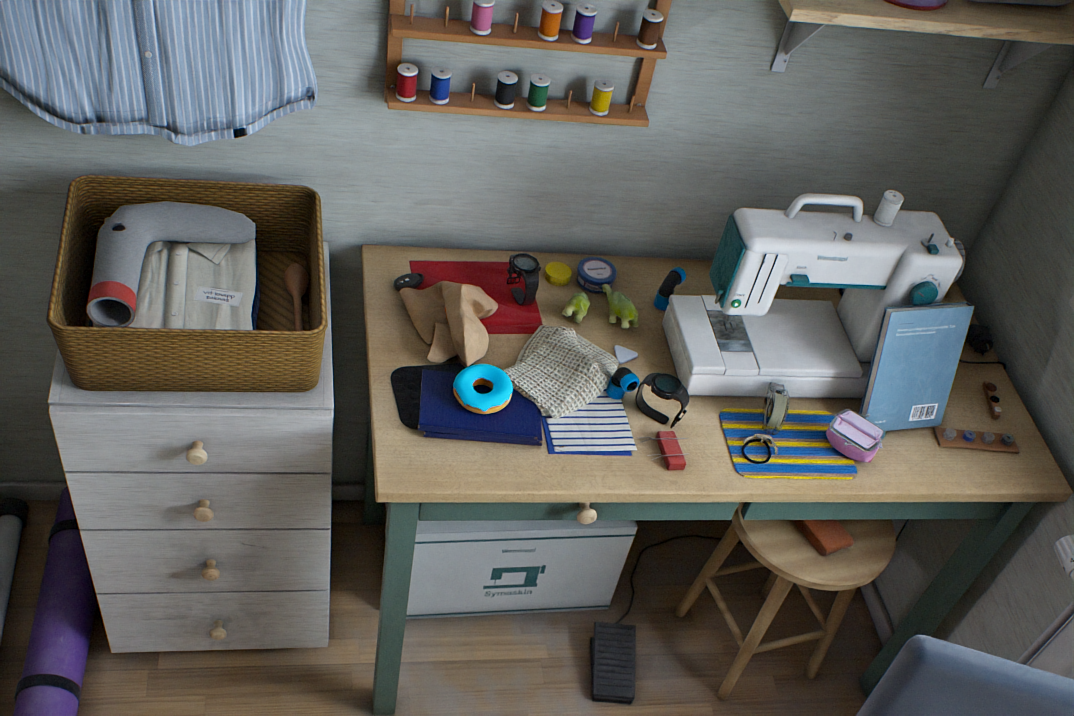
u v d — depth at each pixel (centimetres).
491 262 206.3
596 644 239.9
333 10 171.4
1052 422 201.5
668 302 204.0
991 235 218.9
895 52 189.3
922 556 243.9
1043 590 204.2
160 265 179.2
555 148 195.4
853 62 189.8
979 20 166.9
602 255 213.1
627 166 200.2
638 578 260.3
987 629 221.0
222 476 184.4
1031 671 140.1
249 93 173.4
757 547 210.4
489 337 193.4
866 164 206.6
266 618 218.3
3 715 215.1
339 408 238.9
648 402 189.3
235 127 178.3
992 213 218.6
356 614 242.0
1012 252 212.5
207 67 169.8
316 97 176.0
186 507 189.3
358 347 225.9
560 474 175.8
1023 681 139.1
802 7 160.6
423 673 235.3
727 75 188.6
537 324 197.4
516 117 182.9
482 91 185.1
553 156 196.6
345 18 172.6
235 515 192.6
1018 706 140.9
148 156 186.7
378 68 179.6
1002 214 215.5
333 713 226.2
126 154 185.9
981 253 222.2
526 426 177.9
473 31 171.6
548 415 183.4
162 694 223.0
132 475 181.4
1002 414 201.7
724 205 209.8
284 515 194.3
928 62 191.7
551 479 174.9
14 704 216.8
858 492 183.7
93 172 187.7
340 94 182.3
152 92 171.2
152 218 177.8
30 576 235.3
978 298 223.2
